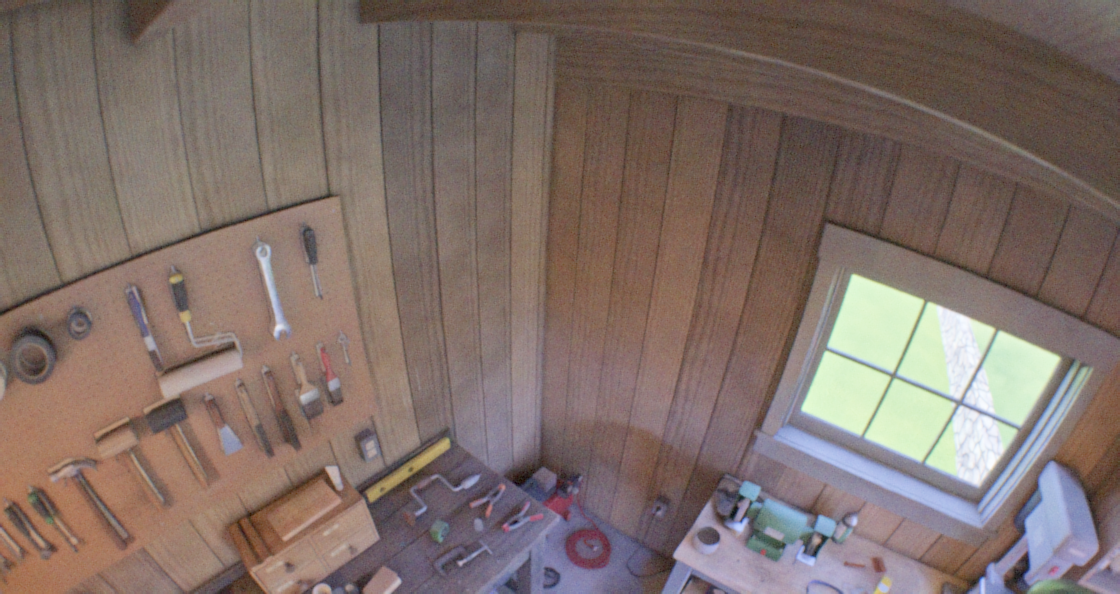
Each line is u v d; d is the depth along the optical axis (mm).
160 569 959
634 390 2085
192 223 879
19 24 369
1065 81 288
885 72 438
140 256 789
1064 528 723
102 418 759
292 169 1055
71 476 677
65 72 501
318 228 1159
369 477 1654
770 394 1648
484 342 1971
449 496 1690
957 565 1282
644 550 2436
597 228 1888
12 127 441
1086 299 801
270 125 959
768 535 1501
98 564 758
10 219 494
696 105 1433
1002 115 361
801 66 503
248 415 1134
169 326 878
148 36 466
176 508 976
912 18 388
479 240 1736
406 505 1626
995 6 282
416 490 1697
